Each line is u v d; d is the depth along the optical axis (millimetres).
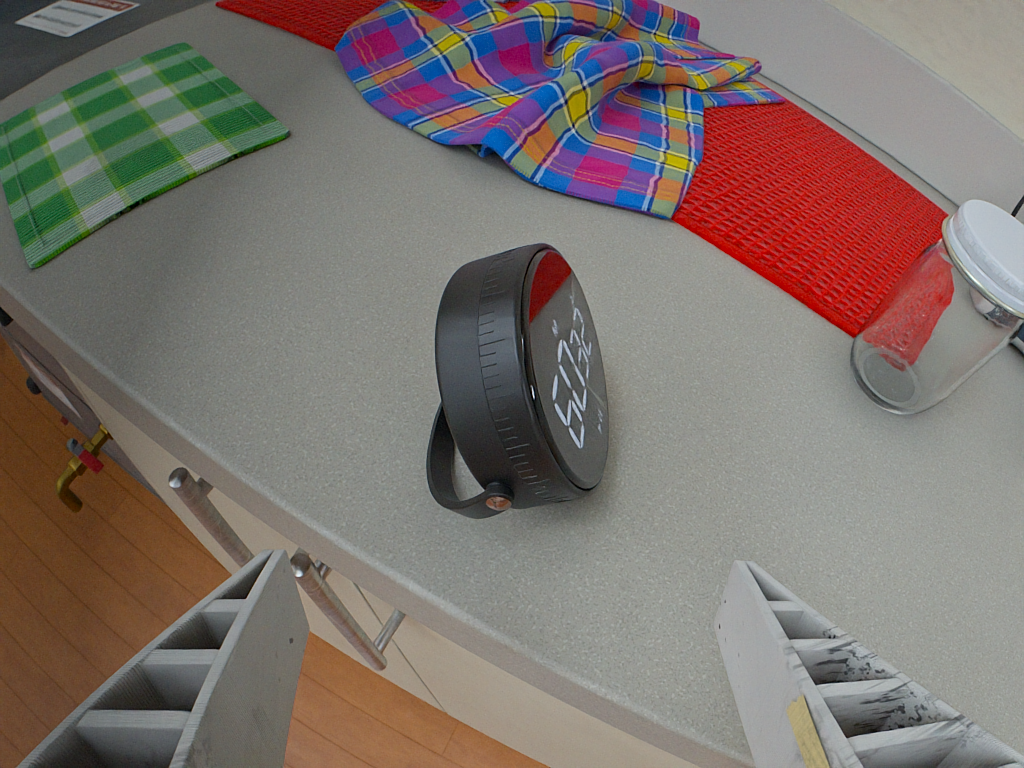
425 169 178
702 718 176
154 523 549
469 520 154
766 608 91
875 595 234
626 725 184
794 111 391
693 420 215
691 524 199
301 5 140
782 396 247
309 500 124
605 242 223
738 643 99
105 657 444
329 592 199
